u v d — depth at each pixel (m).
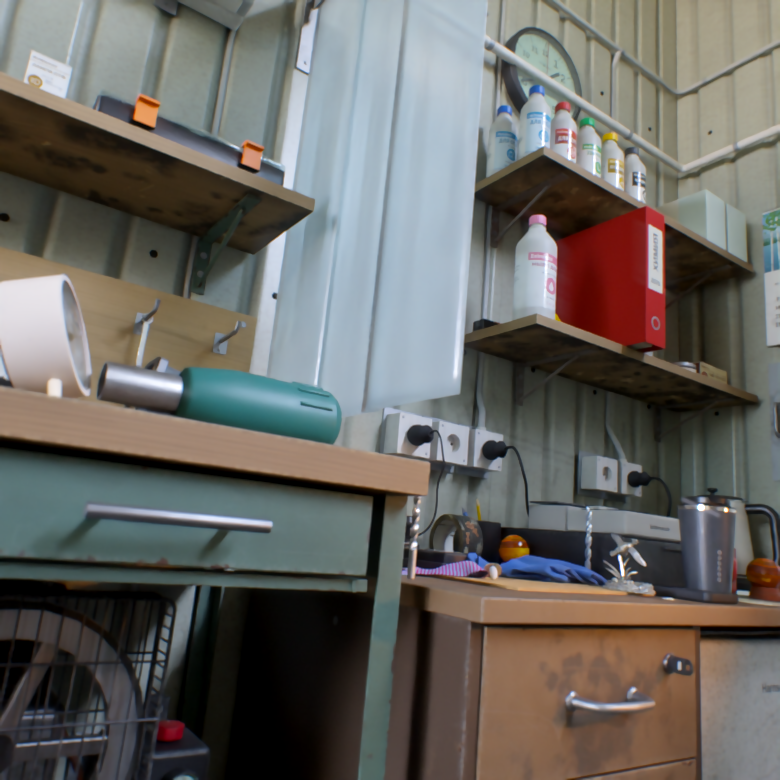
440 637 0.716
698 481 1.879
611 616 0.764
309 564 0.634
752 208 1.910
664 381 1.621
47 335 0.542
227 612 1.110
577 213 1.606
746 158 1.959
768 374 1.705
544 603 0.706
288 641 0.984
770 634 1.178
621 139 1.988
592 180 1.465
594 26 1.991
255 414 0.669
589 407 1.726
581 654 0.764
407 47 1.533
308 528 0.639
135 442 0.538
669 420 1.925
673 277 1.914
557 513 1.363
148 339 1.080
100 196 1.049
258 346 1.211
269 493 0.621
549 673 0.731
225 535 0.591
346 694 0.836
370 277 1.379
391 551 0.699
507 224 1.643
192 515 0.535
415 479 0.694
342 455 0.648
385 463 0.675
